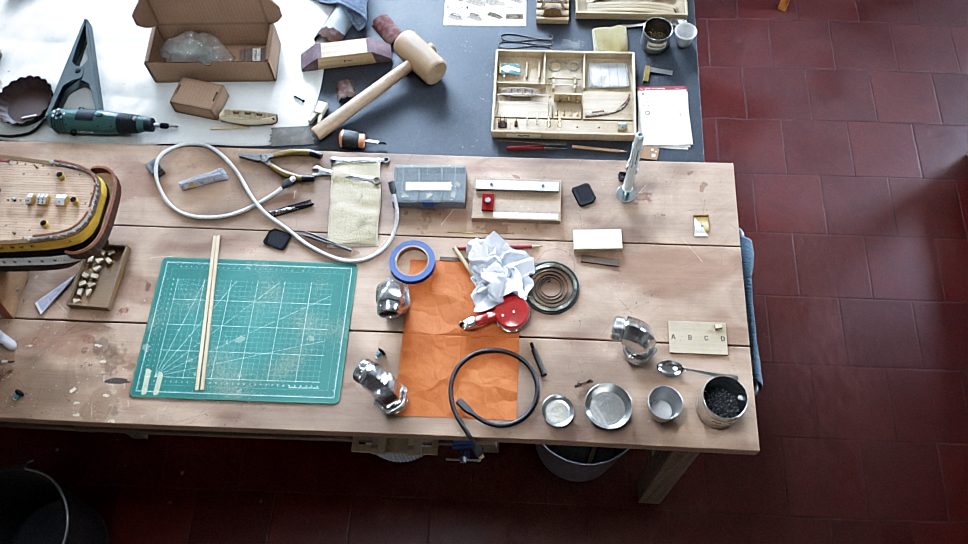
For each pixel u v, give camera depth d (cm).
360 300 152.8
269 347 148.9
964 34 276.3
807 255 242.2
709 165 164.0
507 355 147.5
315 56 175.5
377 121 172.6
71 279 155.4
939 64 271.1
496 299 147.6
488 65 178.4
